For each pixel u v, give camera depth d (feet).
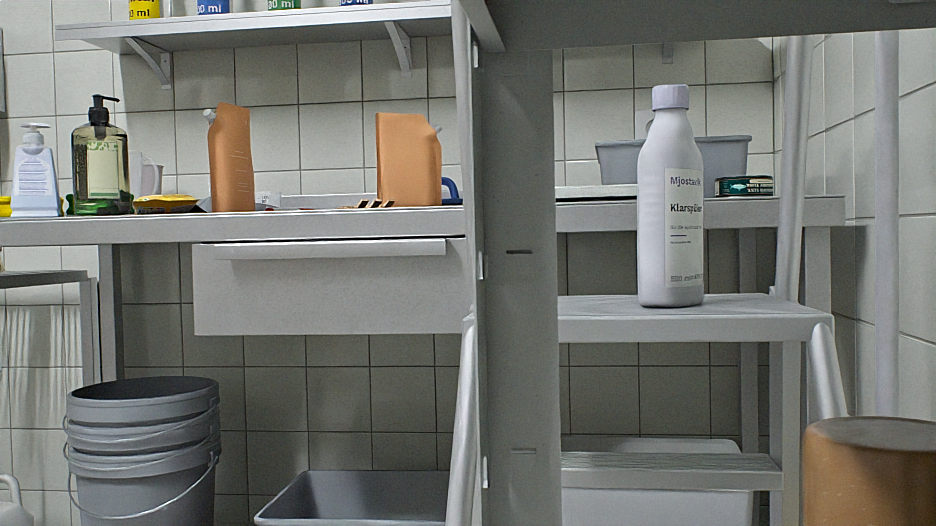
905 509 0.572
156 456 5.063
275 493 6.415
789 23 1.369
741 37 1.380
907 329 3.465
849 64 4.147
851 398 4.217
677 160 2.422
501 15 1.434
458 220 4.079
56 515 6.679
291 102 6.296
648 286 2.450
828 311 3.952
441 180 5.459
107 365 6.319
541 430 1.461
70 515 6.665
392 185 5.267
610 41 1.410
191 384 5.867
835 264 4.443
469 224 2.895
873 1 1.350
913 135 3.364
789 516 3.070
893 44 2.893
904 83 3.446
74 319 6.601
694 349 5.941
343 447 6.327
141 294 6.515
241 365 6.420
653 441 5.404
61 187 6.580
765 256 5.852
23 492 6.713
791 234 2.760
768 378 5.876
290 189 6.319
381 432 6.287
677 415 5.972
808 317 2.217
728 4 1.381
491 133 1.456
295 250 4.104
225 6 5.876
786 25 1.370
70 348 6.614
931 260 3.212
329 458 6.345
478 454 1.349
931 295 3.218
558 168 6.034
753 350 5.655
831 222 3.837
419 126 5.381
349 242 4.065
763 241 5.850
